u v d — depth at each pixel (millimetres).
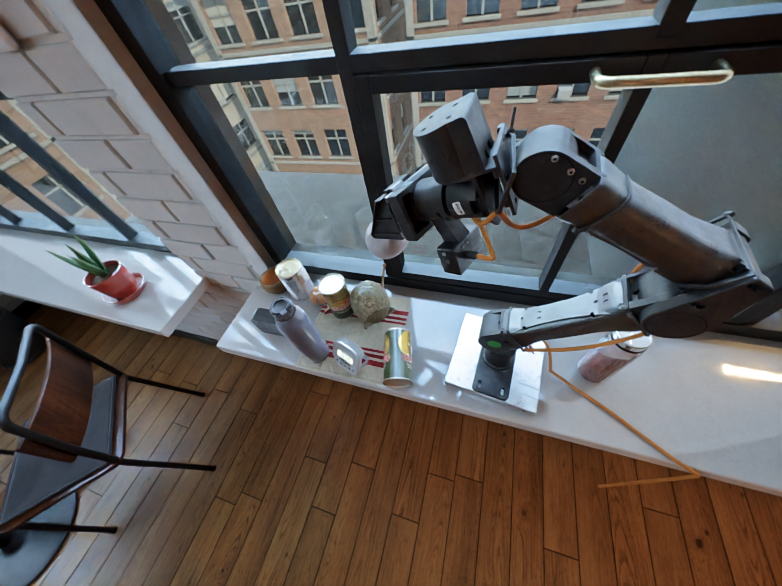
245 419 1478
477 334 699
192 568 1147
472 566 1036
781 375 569
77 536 1272
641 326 364
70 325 2076
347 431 1372
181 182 621
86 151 628
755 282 268
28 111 579
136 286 988
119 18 459
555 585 979
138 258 1110
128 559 1195
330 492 1234
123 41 488
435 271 777
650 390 586
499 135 295
